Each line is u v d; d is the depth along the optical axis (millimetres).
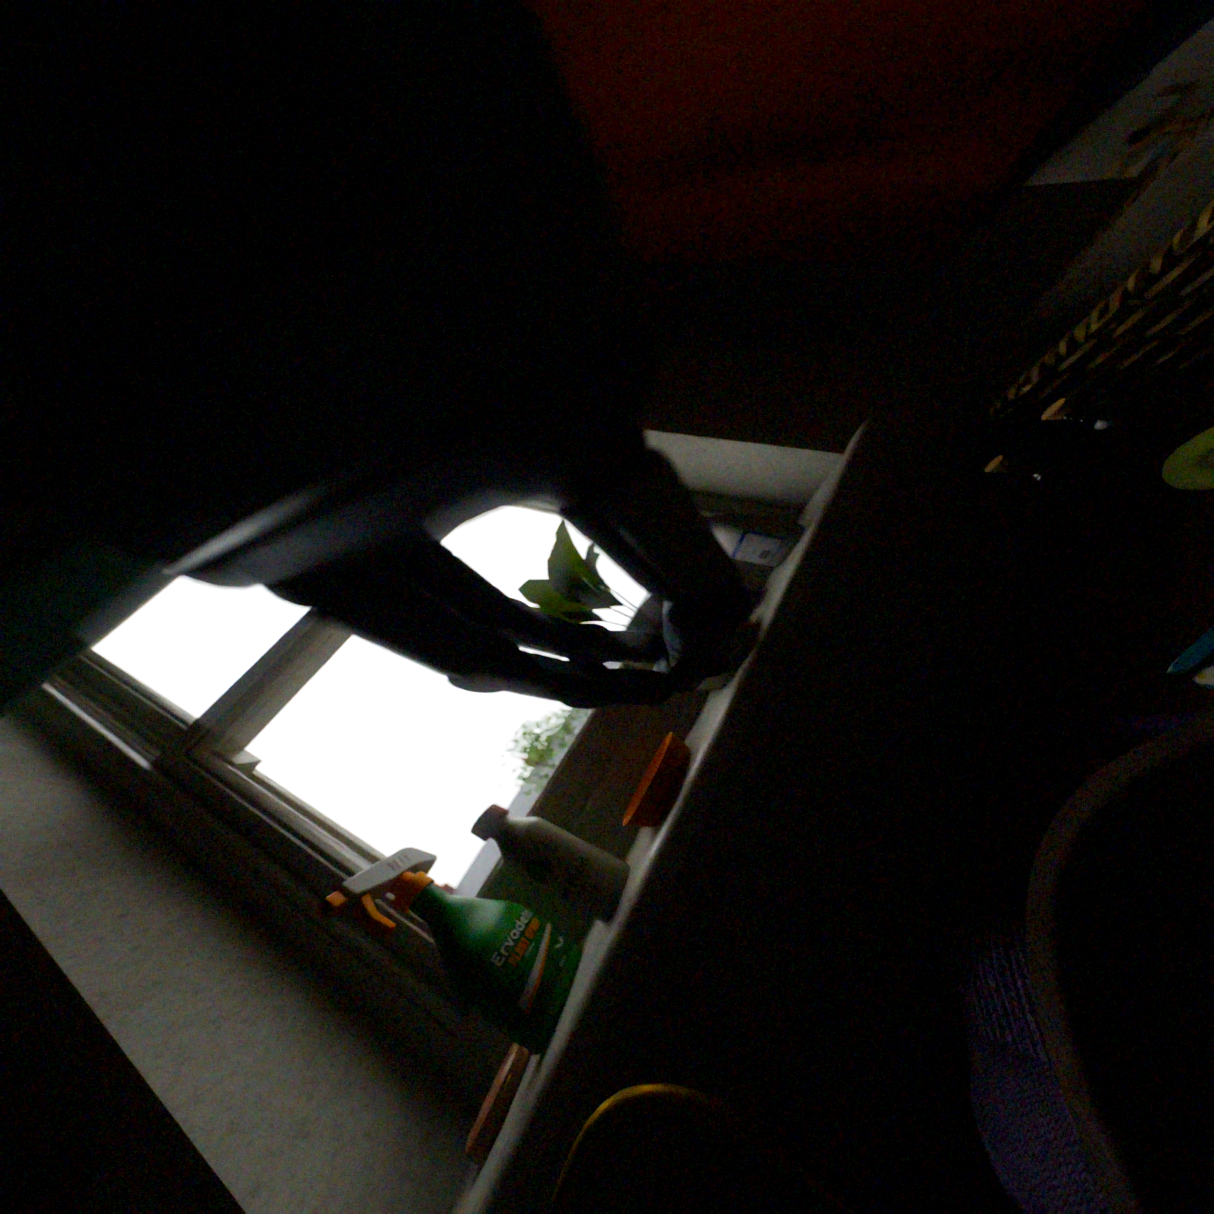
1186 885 112
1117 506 259
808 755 287
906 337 509
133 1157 240
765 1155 143
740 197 401
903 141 333
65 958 309
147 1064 266
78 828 433
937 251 387
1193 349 241
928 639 314
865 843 256
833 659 319
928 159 333
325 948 383
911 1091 202
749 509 565
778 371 519
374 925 278
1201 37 1326
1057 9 272
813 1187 138
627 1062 215
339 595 54
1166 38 291
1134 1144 90
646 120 387
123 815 476
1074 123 339
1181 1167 86
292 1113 269
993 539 348
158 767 535
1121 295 224
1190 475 191
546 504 686
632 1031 220
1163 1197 83
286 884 419
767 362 533
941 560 346
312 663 662
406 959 379
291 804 573
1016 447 393
